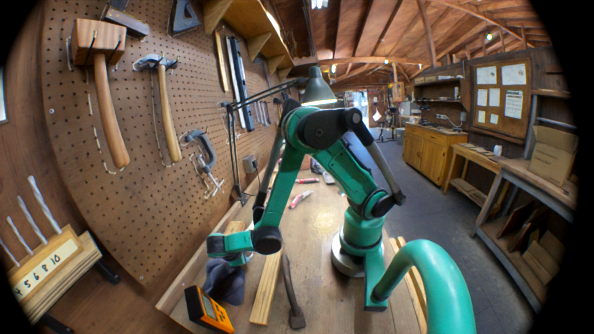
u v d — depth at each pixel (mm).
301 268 340
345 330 169
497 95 486
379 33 2432
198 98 459
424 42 2214
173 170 359
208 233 495
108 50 110
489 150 744
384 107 6277
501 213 529
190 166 426
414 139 2029
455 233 826
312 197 659
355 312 199
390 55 3183
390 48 2952
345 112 143
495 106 552
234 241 226
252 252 414
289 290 240
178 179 375
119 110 198
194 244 417
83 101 114
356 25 2314
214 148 552
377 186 240
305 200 646
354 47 3224
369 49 3214
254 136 938
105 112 139
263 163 1123
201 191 466
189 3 291
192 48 393
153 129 295
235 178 644
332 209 551
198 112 464
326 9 1940
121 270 169
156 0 188
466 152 926
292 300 228
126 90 206
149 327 159
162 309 191
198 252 373
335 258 311
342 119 149
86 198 128
